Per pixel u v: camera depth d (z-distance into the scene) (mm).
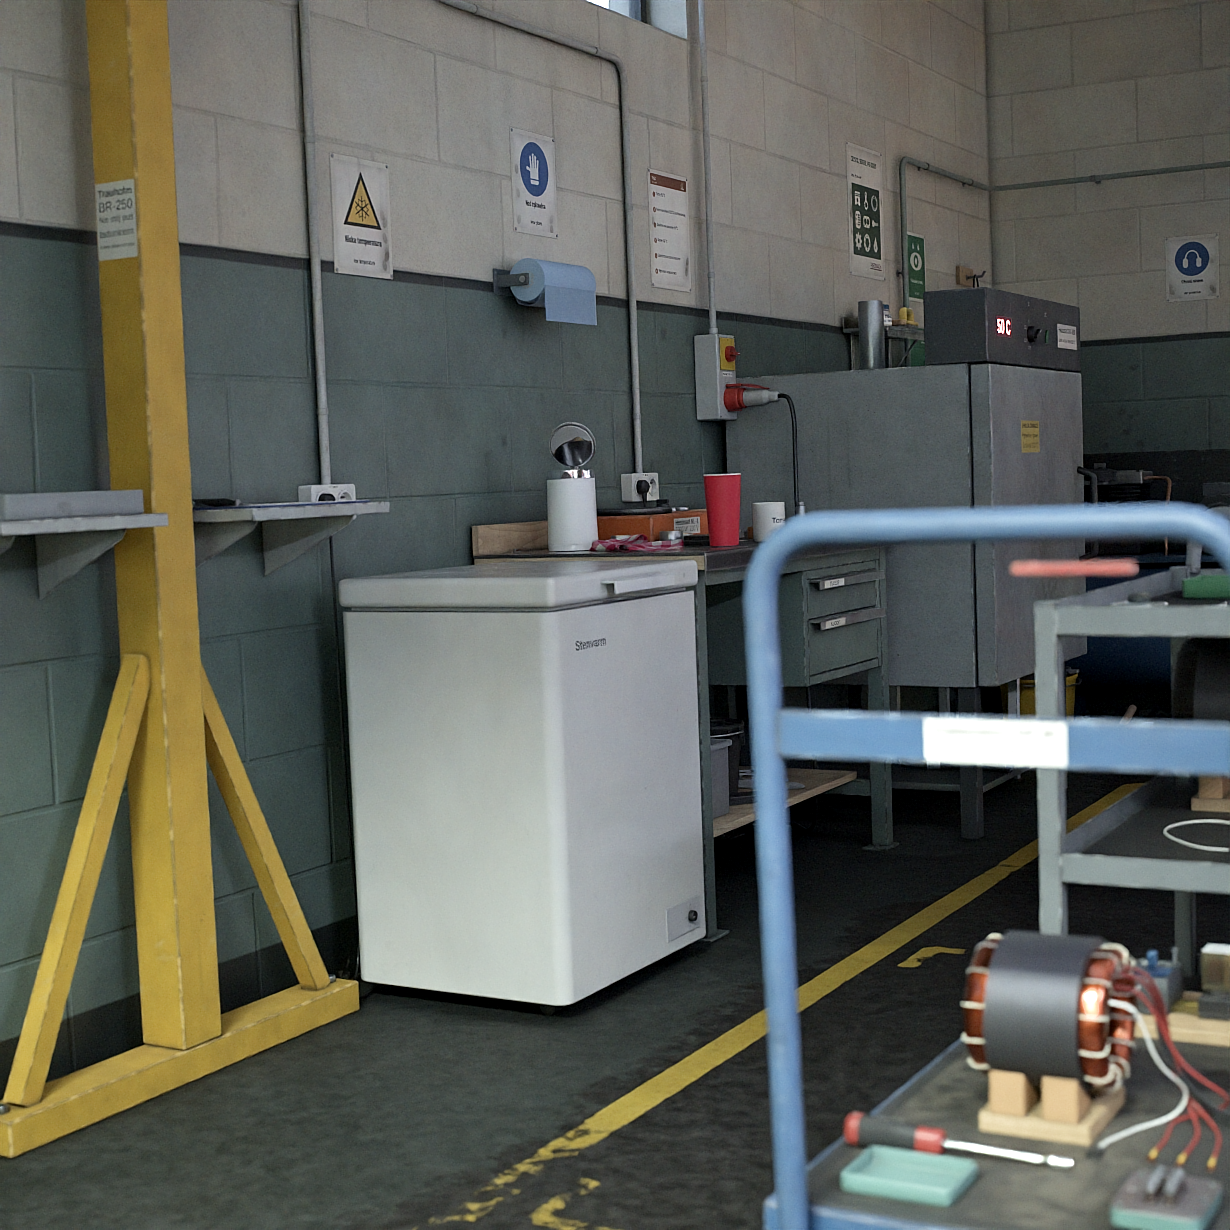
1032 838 5126
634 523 4533
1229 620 2353
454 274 4272
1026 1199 1733
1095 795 5742
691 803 3956
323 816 3867
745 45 5591
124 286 3186
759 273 5678
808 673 4617
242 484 3646
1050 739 1530
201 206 3541
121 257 3184
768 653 1642
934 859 4905
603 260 4860
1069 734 1522
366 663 3685
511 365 4481
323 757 3866
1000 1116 1905
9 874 3137
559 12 4666
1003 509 1527
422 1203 2687
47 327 3207
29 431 3173
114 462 3230
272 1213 2669
